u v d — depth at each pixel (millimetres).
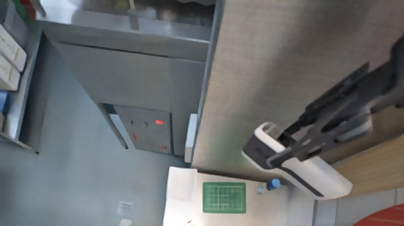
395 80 109
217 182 524
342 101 137
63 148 1316
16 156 1315
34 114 1335
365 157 300
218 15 154
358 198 327
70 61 622
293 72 192
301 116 192
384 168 268
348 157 360
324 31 152
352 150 317
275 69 191
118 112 876
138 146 1231
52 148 1317
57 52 1366
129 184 1294
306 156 164
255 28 157
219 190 522
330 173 188
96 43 548
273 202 522
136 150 1310
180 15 509
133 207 1282
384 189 264
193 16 509
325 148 146
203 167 510
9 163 1312
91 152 1312
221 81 216
